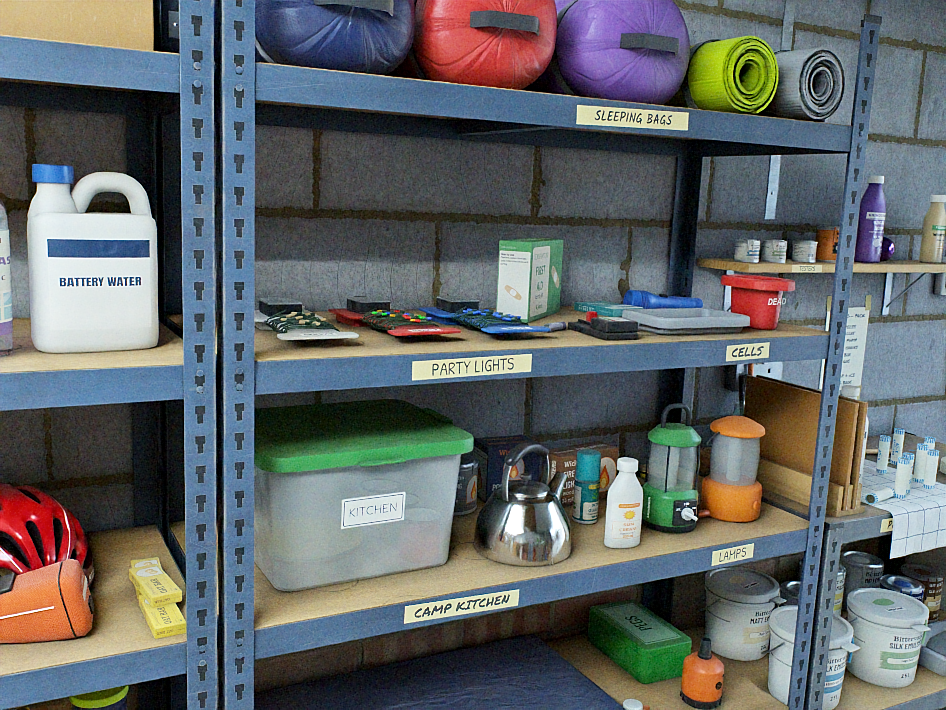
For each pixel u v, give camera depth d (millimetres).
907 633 1956
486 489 1743
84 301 1140
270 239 1592
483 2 1241
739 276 1715
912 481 2013
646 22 1365
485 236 1787
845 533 1743
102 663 1128
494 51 1260
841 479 1760
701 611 2241
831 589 1748
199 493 1146
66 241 1118
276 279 1609
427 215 1722
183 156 1069
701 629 2219
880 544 2510
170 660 1168
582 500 1655
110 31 1071
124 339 1173
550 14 1296
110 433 1523
